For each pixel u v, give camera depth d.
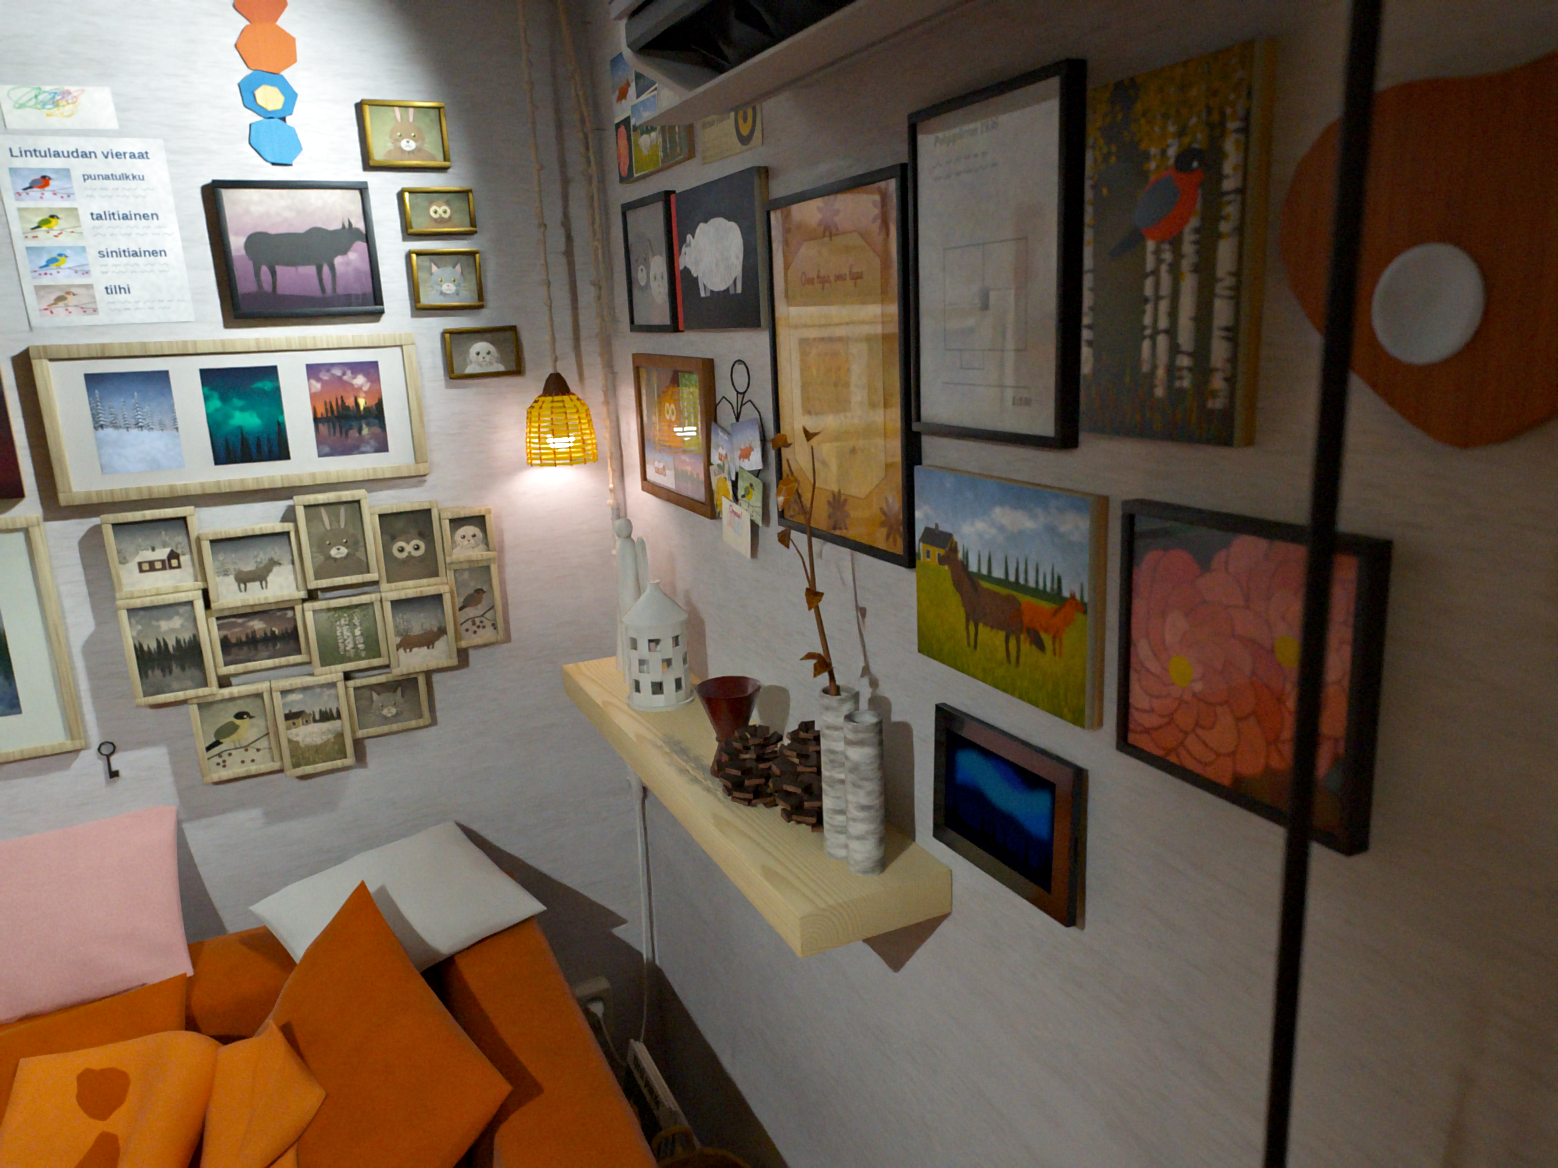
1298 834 0.444
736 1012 1.858
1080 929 0.967
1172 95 0.723
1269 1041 0.787
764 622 1.515
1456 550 0.613
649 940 2.252
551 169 1.872
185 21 1.613
